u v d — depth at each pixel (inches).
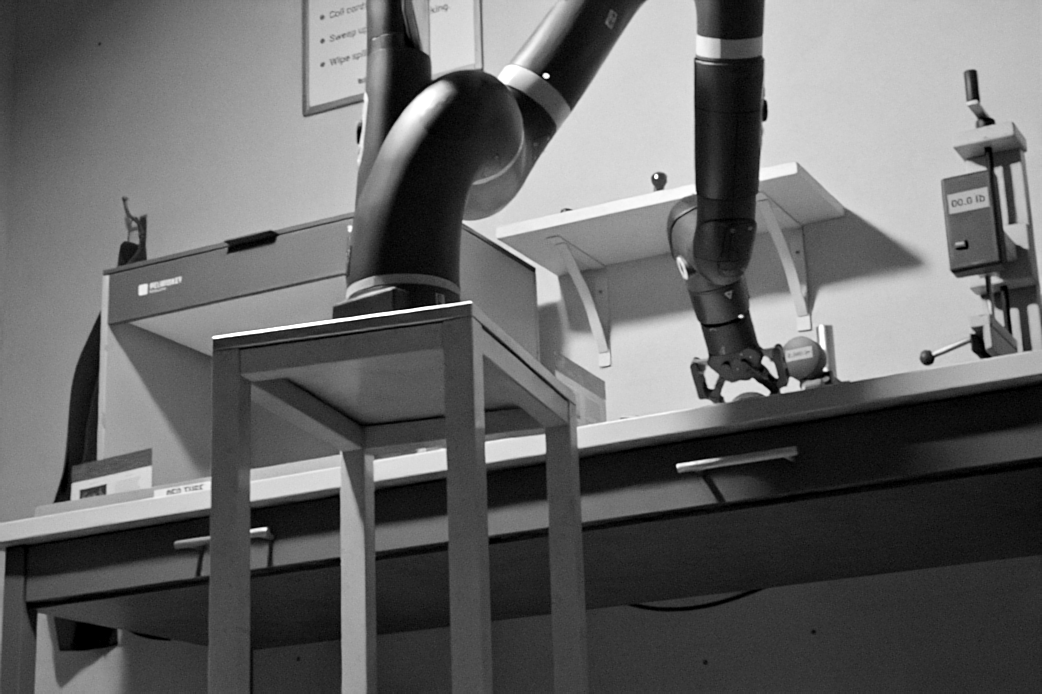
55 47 174.35
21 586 124.03
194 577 117.99
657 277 139.98
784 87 138.86
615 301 141.13
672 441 105.29
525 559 114.26
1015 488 100.60
